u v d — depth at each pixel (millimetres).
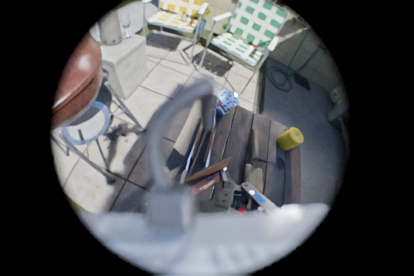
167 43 1737
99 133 691
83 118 705
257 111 1487
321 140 1530
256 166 428
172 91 1352
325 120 1756
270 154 513
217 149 473
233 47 1275
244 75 1756
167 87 1362
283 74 2038
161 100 1269
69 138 635
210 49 1881
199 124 504
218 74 1641
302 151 1367
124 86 1065
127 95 1161
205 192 397
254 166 428
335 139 1624
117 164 925
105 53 841
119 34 874
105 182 849
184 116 1242
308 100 1871
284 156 524
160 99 1272
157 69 1454
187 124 492
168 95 1317
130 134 1050
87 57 362
